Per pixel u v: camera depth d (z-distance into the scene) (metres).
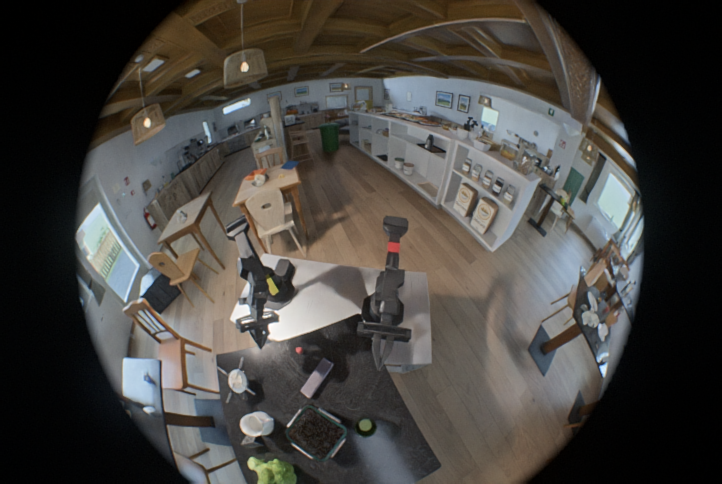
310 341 0.563
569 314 0.905
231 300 1.408
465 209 2.005
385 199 2.582
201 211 1.303
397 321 0.727
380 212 2.352
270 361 0.491
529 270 1.514
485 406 0.679
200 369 0.831
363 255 1.833
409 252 1.843
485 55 1.381
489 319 1.212
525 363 0.803
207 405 0.605
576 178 1.664
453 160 1.859
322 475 0.197
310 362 0.506
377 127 3.295
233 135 5.683
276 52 2.086
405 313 0.761
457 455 0.443
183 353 0.615
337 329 0.600
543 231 2.014
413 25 1.219
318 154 4.286
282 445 0.265
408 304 0.793
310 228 2.155
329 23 1.320
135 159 1.035
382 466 0.229
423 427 0.690
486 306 1.310
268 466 0.157
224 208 2.676
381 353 0.635
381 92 7.754
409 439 0.297
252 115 5.983
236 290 1.497
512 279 1.470
